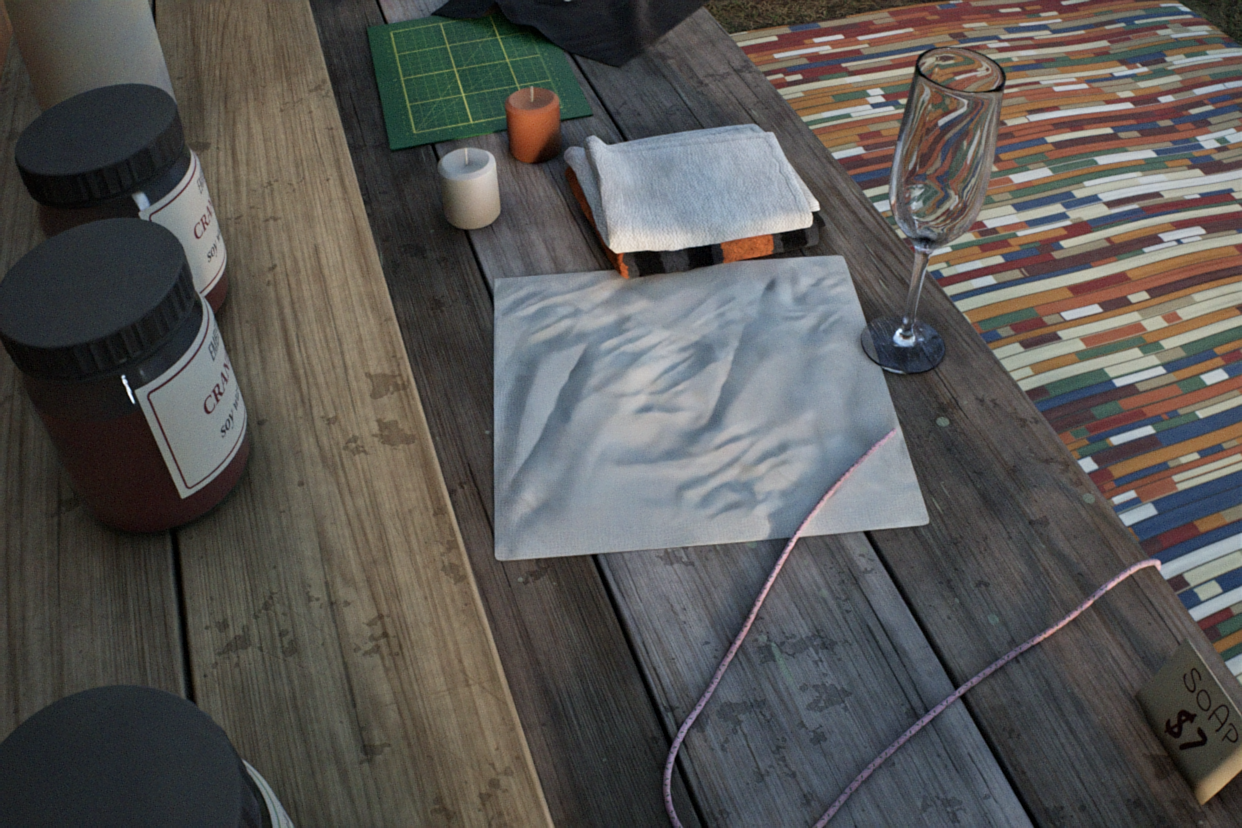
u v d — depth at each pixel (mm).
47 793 258
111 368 385
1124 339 1891
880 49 2579
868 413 755
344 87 1069
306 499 456
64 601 423
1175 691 577
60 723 272
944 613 647
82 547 441
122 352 382
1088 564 666
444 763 376
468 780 371
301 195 601
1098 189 2193
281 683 398
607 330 818
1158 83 2485
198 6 772
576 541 691
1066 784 569
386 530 445
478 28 1135
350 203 594
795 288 843
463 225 900
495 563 683
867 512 699
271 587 427
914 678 619
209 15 760
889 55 2560
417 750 379
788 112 1011
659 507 707
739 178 889
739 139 927
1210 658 616
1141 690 597
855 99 2426
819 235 887
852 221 899
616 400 771
